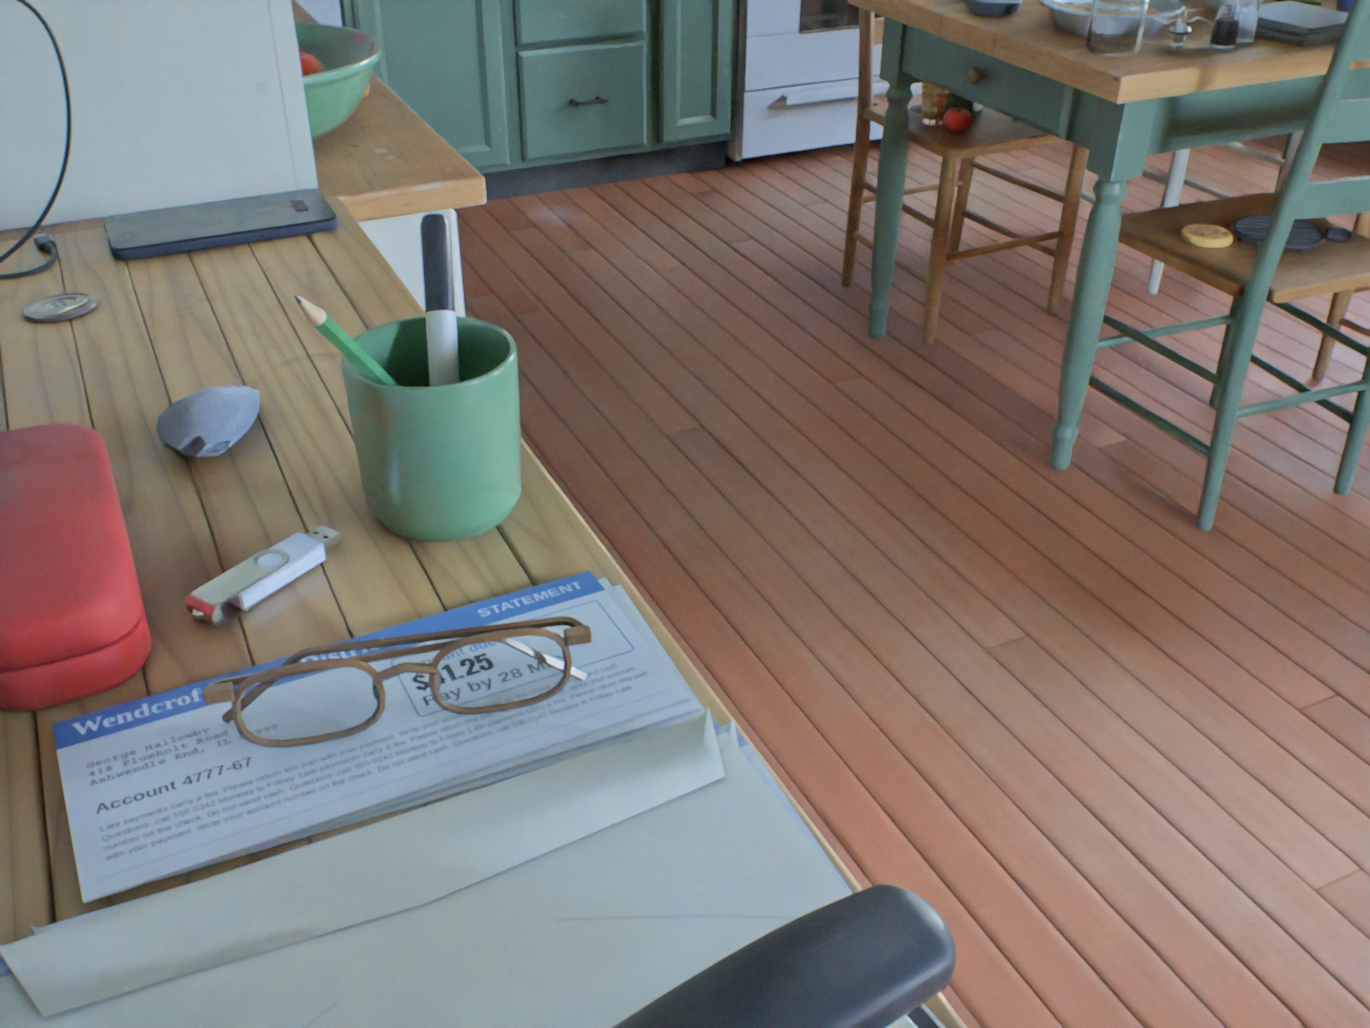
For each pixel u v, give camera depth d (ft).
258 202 3.077
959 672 6.575
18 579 1.617
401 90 11.243
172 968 1.258
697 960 1.281
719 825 1.427
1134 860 5.542
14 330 2.546
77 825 1.447
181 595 1.827
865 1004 1.058
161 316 2.606
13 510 1.748
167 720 1.591
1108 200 7.272
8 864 1.416
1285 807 5.810
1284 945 5.179
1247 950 5.157
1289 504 7.931
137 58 3.557
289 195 3.120
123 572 1.639
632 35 11.891
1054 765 6.021
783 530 7.646
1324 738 6.191
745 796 1.466
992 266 11.066
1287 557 7.455
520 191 12.402
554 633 1.571
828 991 1.060
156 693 1.653
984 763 6.028
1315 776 5.975
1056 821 5.728
